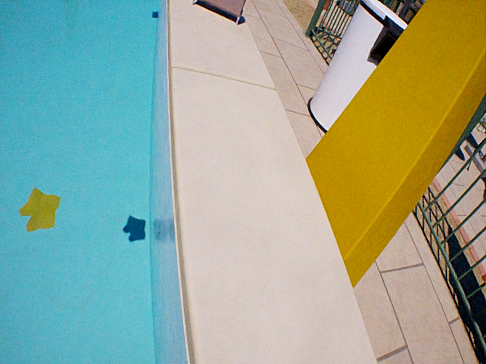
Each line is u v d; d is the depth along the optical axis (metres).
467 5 0.338
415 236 1.479
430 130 0.412
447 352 1.075
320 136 1.660
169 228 0.433
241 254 0.357
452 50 0.369
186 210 0.363
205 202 0.382
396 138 0.466
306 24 3.003
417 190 0.538
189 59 0.576
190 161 0.413
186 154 0.418
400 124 0.458
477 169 2.878
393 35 1.214
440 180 2.099
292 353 0.304
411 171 0.449
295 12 3.141
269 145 0.506
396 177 0.468
